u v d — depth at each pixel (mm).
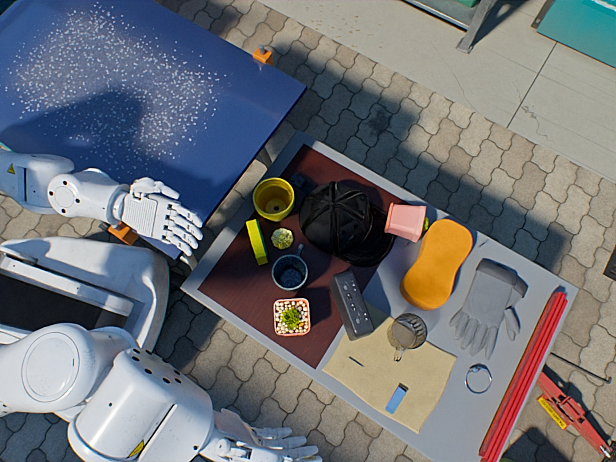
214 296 1102
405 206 1076
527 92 1991
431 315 1079
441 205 1829
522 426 1564
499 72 2027
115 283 1364
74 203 764
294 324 999
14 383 428
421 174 1875
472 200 1834
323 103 1992
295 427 1576
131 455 424
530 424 1565
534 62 2041
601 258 1748
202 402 466
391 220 1071
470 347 1054
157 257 1435
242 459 456
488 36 2091
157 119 1029
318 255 1130
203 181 987
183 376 472
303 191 1186
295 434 1569
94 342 433
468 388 1019
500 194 1840
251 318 1083
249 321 1081
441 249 1065
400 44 2085
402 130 1942
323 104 1990
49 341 429
